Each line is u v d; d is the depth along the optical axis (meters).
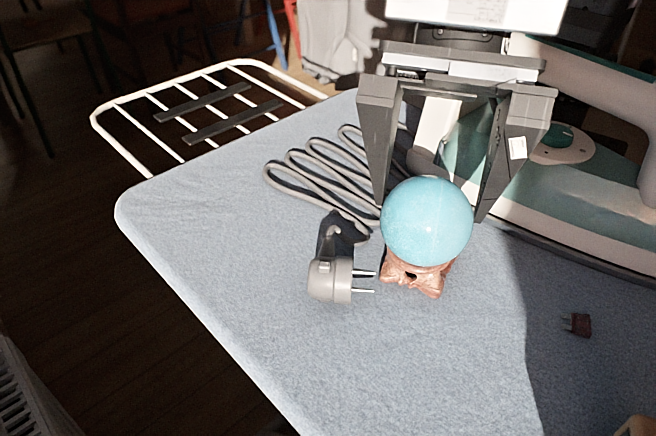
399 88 0.321
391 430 0.288
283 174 0.484
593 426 0.290
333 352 0.329
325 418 0.294
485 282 0.376
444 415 0.295
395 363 0.322
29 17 2.043
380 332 0.341
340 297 0.337
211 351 1.320
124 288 1.489
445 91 0.331
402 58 0.296
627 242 0.361
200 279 0.378
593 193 0.364
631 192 0.354
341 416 0.295
